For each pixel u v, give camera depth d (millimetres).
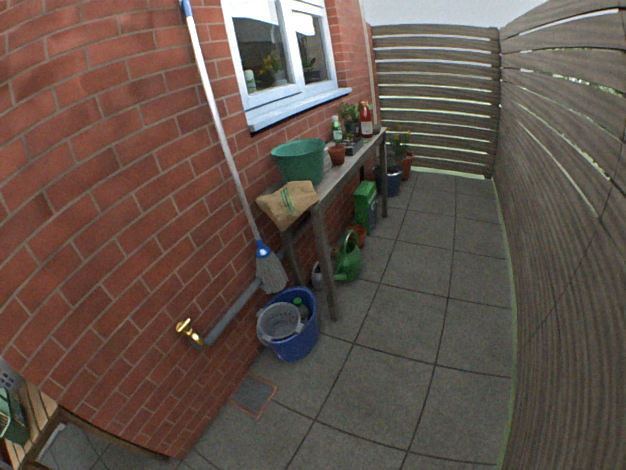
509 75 1443
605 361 281
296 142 1151
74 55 322
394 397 982
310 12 1261
